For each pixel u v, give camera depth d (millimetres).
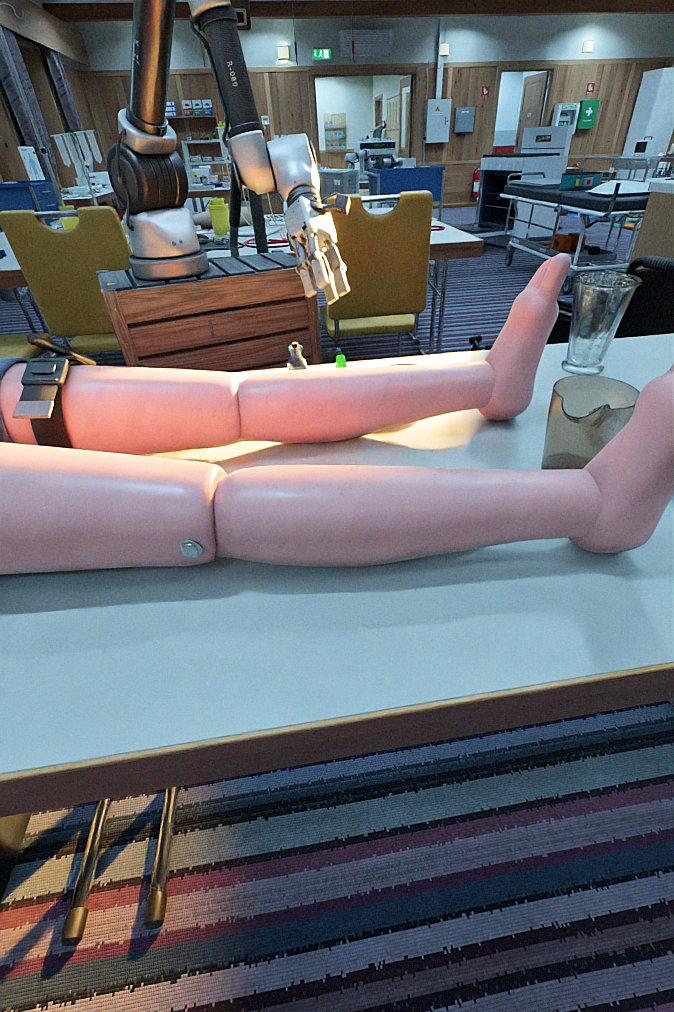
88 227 1626
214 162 5553
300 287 1184
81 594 474
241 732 356
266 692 382
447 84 8411
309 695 378
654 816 937
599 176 3961
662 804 953
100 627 440
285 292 1174
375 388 637
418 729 393
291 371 650
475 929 812
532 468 627
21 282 1913
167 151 987
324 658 405
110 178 1006
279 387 622
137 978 777
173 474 435
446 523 429
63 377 566
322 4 6877
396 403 649
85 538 418
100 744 352
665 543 504
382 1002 746
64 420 572
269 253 1310
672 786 979
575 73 8593
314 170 849
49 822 964
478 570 482
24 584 487
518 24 8067
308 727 358
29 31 5603
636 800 961
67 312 1819
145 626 439
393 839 921
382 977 769
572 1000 741
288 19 7604
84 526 413
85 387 577
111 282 1080
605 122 9124
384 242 1755
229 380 623
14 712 375
